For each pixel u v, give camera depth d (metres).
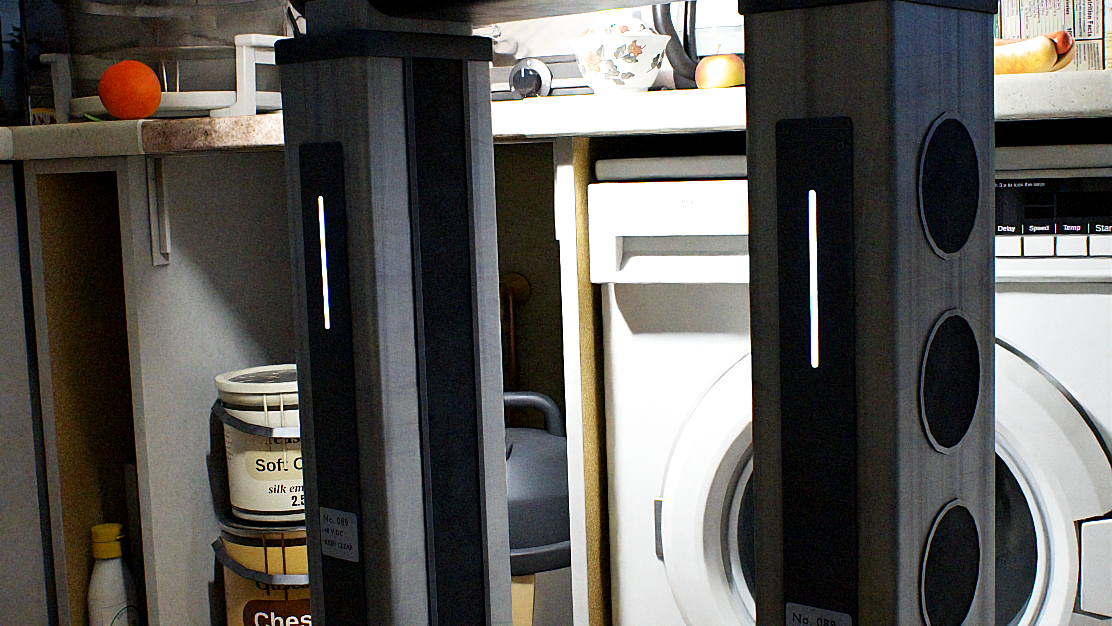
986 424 0.721
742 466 1.430
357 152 0.854
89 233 1.794
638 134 1.398
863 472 0.653
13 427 1.715
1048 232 1.304
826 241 0.650
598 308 1.515
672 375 1.472
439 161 0.899
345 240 0.868
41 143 1.648
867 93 0.631
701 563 1.434
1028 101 1.238
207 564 1.800
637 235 1.425
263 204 1.915
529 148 2.088
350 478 0.887
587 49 1.428
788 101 0.658
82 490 1.784
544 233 2.094
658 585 1.505
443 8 0.842
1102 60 1.403
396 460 0.882
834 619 0.669
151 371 1.693
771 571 0.692
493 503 0.953
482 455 0.941
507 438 1.733
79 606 1.780
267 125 1.537
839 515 0.661
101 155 1.624
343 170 0.864
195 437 1.775
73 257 1.766
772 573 0.692
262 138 1.541
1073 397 1.331
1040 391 1.307
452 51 0.902
